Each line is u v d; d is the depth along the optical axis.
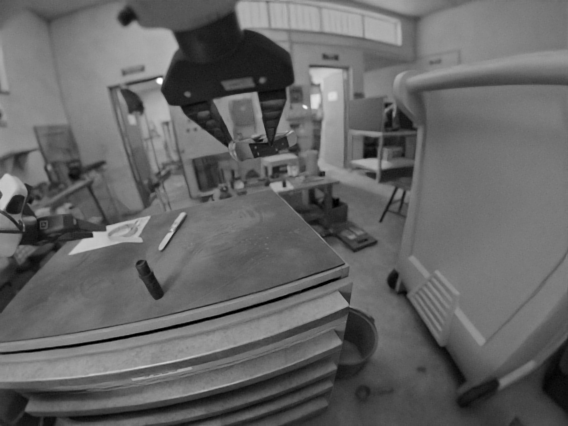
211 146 2.932
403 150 5.083
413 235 0.988
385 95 5.201
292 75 0.164
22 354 0.185
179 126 2.665
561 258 0.301
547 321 0.341
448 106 0.627
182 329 0.257
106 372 0.195
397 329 1.020
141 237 0.465
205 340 0.247
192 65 0.139
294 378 0.372
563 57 0.173
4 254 0.188
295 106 3.214
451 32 2.634
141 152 3.317
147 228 0.509
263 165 2.616
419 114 0.752
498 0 1.673
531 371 0.568
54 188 1.765
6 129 1.206
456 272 0.700
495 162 0.483
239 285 0.300
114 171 2.788
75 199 2.278
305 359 0.314
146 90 4.579
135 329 0.241
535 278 0.372
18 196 0.193
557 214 0.310
